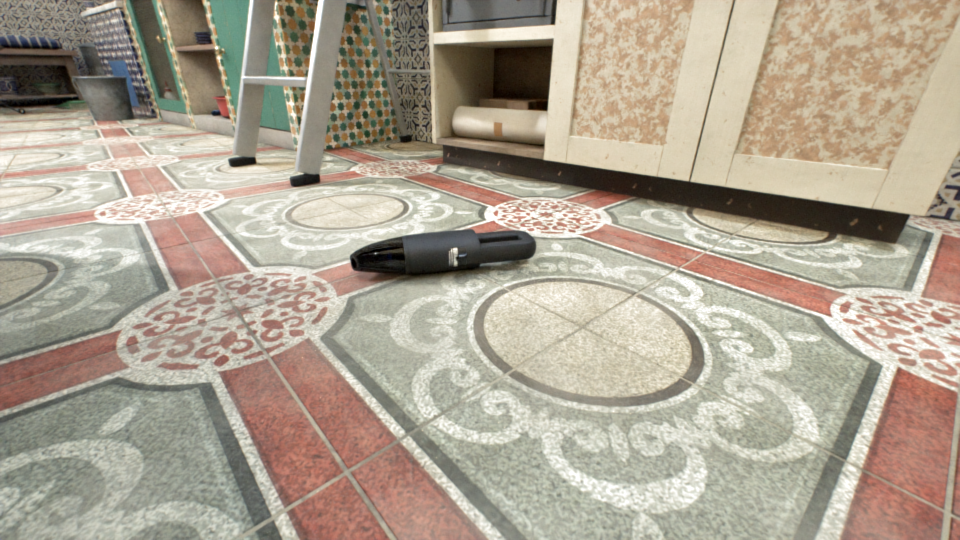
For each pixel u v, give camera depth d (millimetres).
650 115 949
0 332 516
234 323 537
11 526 298
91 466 343
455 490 325
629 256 738
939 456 357
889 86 698
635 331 526
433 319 548
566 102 1057
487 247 653
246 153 1403
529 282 645
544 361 470
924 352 490
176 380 438
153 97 2530
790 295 613
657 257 735
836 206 833
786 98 788
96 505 312
